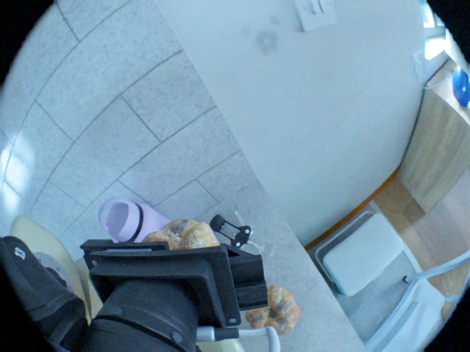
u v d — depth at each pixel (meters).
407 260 0.790
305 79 0.311
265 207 0.388
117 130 0.230
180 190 0.358
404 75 0.416
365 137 0.541
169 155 0.298
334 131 0.447
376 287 0.809
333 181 0.634
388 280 0.793
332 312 0.234
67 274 0.127
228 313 0.115
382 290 0.778
